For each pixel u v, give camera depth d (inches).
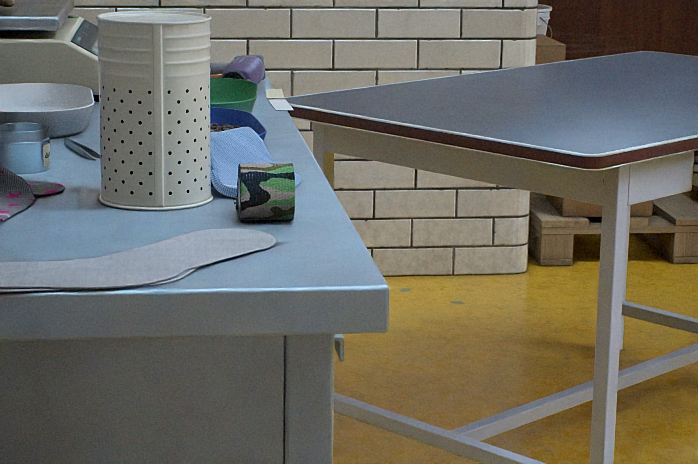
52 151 73.11
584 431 142.48
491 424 129.12
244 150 67.92
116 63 60.69
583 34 281.68
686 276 195.02
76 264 52.83
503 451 123.10
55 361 52.20
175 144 61.26
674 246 200.18
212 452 53.56
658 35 283.41
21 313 50.30
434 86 136.90
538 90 135.54
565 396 135.75
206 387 53.03
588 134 114.93
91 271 52.04
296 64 185.67
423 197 191.08
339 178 189.29
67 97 83.25
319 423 53.59
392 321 174.55
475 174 119.86
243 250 55.11
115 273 51.87
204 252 54.64
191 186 62.03
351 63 186.44
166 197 61.57
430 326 172.95
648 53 161.40
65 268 52.31
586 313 178.76
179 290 50.83
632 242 211.52
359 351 163.99
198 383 52.97
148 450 53.26
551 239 197.96
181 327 51.05
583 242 211.10
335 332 51.74
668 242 202.18
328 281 52.02
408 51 186.96
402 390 152.43
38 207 61.88
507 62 188.71
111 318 50.70
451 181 191.07
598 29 281.82
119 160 61.51
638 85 139.30
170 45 60.36
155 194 61.41
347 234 58.36
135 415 52.94
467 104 127.55
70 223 59.37
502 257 193.96
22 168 67.83
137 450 53.22
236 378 53.09
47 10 88.50
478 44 187.81
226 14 183.40
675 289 189.16
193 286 51.18
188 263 53.18
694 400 151.02
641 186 113.07
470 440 125.27
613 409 115.31
